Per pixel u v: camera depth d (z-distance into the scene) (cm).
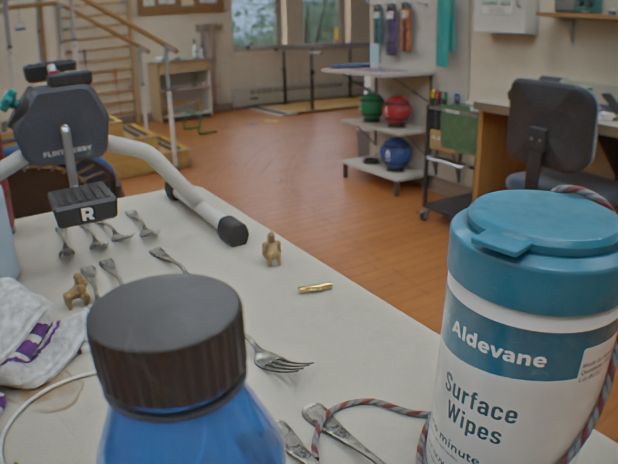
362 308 57.5
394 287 218.5
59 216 59.7
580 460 34.1
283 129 571.1
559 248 23.4
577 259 23.2
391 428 39.4
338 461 36.3
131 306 15.3
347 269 236.3
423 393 43.3
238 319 15.0
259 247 74.4
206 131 576.0
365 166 360.2
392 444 37.7
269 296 60.7
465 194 305.8
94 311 15.0
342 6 792.2
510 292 24.4
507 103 220.1
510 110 198.6
